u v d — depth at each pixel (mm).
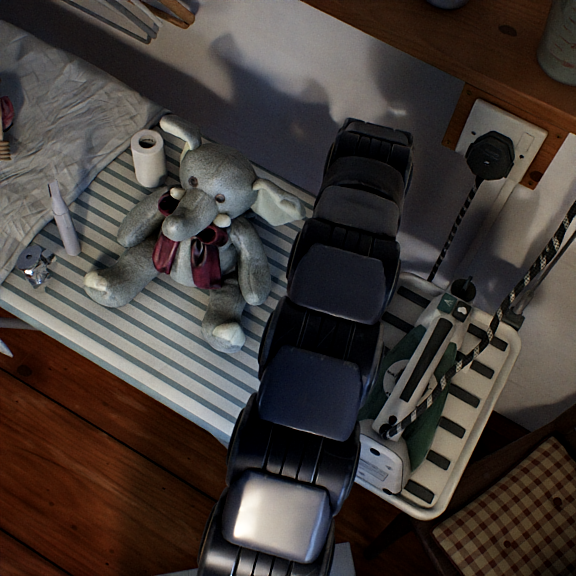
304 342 388
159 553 1657
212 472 1751
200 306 995
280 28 1149
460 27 834
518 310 1012
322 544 383
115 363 947
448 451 952
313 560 382
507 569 1221
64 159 1081
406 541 1722
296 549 379
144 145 1043
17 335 1864
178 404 931
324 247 415
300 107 1263
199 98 1391
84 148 1094
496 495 1282
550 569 1233
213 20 1213
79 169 1075
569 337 1365
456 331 878
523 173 870
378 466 841
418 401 834
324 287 403
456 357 1012
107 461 1740
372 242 430
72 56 1175
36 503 1681
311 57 1162
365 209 445
